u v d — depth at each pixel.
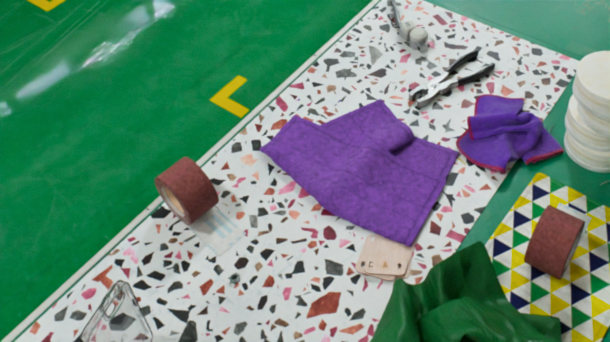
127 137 2.210
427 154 1.092
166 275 0.954
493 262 0.951
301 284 0.938
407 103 1.181
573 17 1.339
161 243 0.992
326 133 1.126
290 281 0.942
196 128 2.230
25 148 2.189
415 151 1.098
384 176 1.055
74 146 2.189
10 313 1.778
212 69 2.433
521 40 1.292
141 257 0.976
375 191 1.037
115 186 2.068
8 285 1.837
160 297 0.930
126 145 2.185
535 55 1.260
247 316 0.906
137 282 0.947
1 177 2.106
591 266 0.943
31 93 2.371
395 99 1.189
